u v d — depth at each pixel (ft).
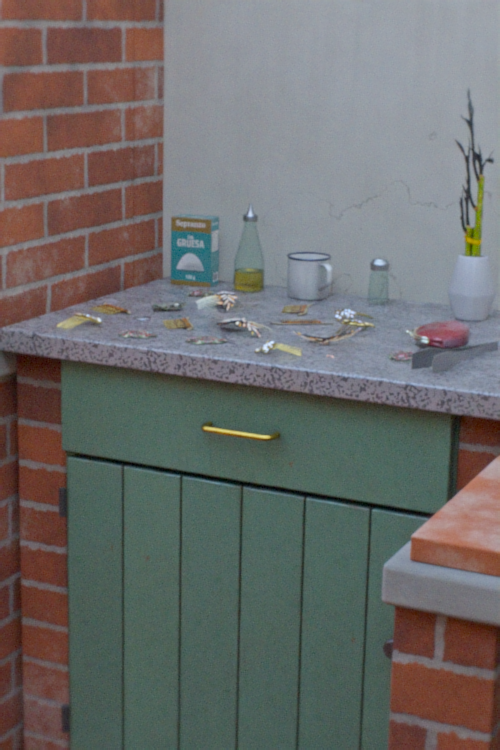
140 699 8.271
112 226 9.123
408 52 8.746
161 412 7.787
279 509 7.608
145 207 9.471
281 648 7.788
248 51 9.195
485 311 8.478
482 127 8.649
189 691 8.111
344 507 7.440
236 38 9.211
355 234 9.148
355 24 8.852
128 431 7.905
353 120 8.990
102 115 8.851
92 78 8.696
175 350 7.584
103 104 8.845
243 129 9.326
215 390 7.614
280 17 9.052
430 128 8.789
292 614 7.712
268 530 7.665
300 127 9.153
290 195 9.283
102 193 8.964
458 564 5.178
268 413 7.506
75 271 8.795
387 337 8.006
